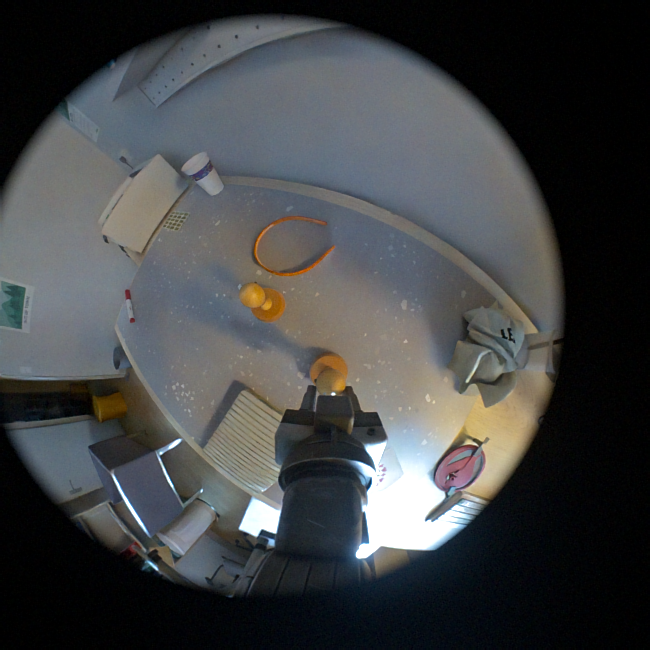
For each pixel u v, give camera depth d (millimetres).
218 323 301
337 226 269
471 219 131
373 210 256
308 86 103
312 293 260
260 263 288
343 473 50
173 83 99
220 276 322
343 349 229
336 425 81
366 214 260
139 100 137
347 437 72
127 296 417
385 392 194
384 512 116
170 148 369
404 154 139
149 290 398
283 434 89
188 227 397
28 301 367
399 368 195
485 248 139
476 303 157
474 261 182
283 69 82
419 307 201
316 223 283
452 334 171
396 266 224
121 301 1184
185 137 302
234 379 270
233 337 286
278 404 239
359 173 233
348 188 288
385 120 106
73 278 696
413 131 94
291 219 298
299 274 273
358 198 298
